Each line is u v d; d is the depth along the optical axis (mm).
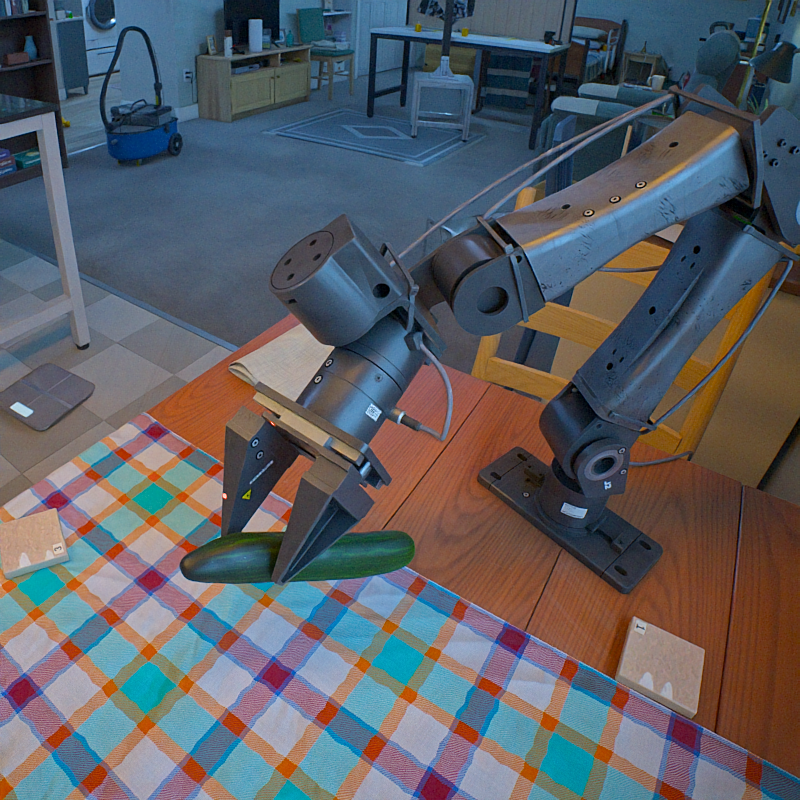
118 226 3125
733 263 394
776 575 488
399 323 425
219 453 665
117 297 2473
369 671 441
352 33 6776
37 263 2761
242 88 5018
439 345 422
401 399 743
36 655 449
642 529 548
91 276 2637
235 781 370
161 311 2367
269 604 497
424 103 5882
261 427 416
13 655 448
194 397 752
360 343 426
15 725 398
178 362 2077
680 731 380
